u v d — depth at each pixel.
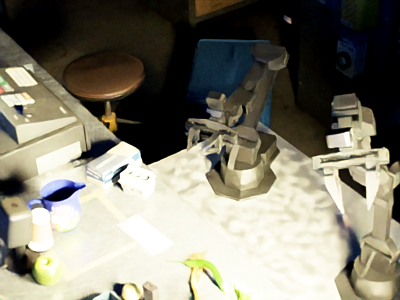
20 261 2.084
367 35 3.710
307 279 2.236
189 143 2.223
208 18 5.111
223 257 2.090
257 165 2.517
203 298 1.979
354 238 2.358
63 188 2.193
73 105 2.680
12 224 1.975
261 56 2.503
